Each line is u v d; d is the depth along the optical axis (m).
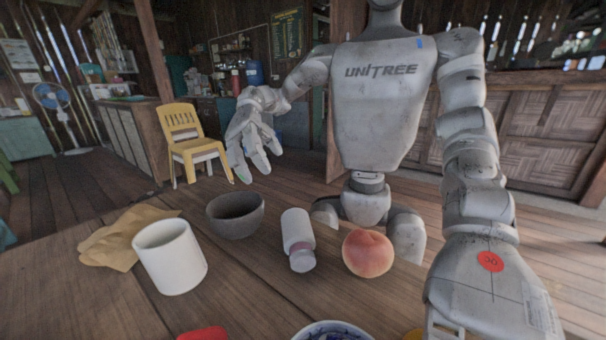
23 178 2.846
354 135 0.497
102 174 2.863
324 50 0.485
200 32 4.290
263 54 3.432
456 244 0.203
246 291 0.346
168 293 0.341
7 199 2.184
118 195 2.280
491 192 0.217
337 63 0.459
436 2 3.771
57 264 0.416
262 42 3.364
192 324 0.301
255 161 0.398
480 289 0.175
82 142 4.145
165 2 4.237
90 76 3.038
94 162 3.352
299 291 0.342
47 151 3.582
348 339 0.217
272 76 3.373
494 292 0.172
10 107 3.349
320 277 0.364
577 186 1.782
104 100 2.783
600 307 1.013
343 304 0.319
